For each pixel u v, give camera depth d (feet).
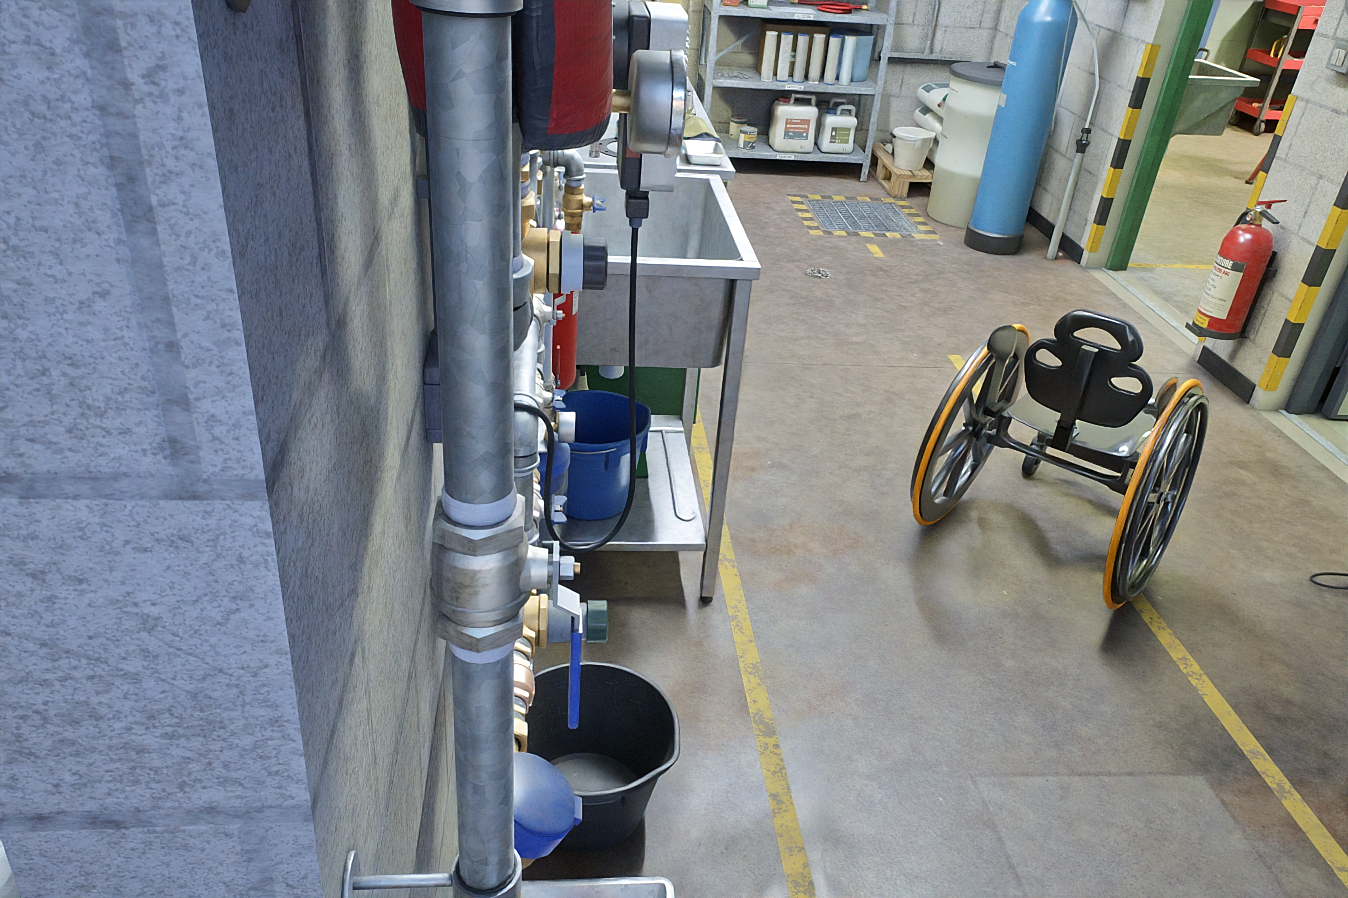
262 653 1.616
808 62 19.586
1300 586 9.530
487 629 1.752
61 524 1.469
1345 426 12.408
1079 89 16.996
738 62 20.130
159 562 1.515
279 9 1.512
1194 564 9.706
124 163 1.230
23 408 1.376
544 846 2.767
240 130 1.329
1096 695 8.070
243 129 1.341
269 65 1.461
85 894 1.851
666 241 9.185
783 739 7.424
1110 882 6.604
